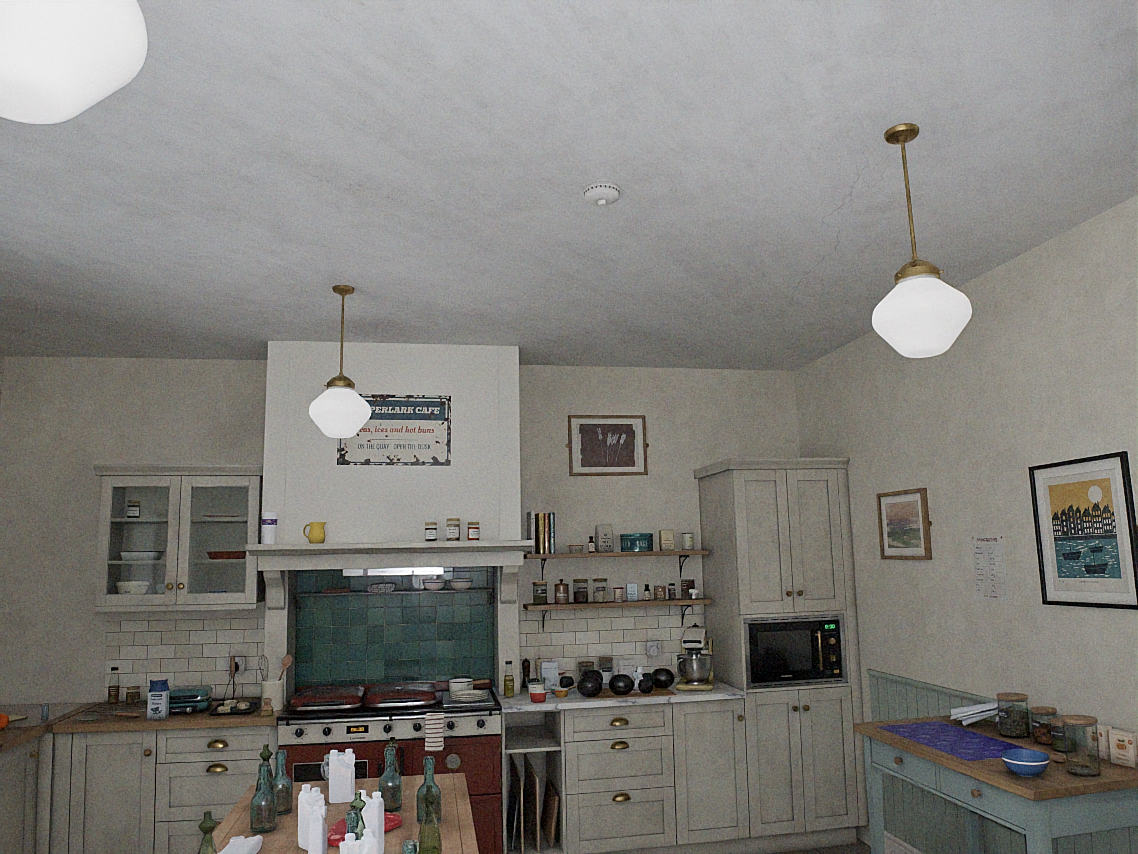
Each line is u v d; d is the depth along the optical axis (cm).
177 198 259.6
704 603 478.0
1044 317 314.1
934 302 206.8
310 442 428.2
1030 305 321.7
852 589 455.7
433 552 428.2
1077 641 295.7
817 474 462.9
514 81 200.7
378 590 450.5
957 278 355.8
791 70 197.8
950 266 340.3
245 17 172.6
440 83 200.6
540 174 251.2
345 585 462.9
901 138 226.5
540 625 479.4
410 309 385.5
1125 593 273.6
